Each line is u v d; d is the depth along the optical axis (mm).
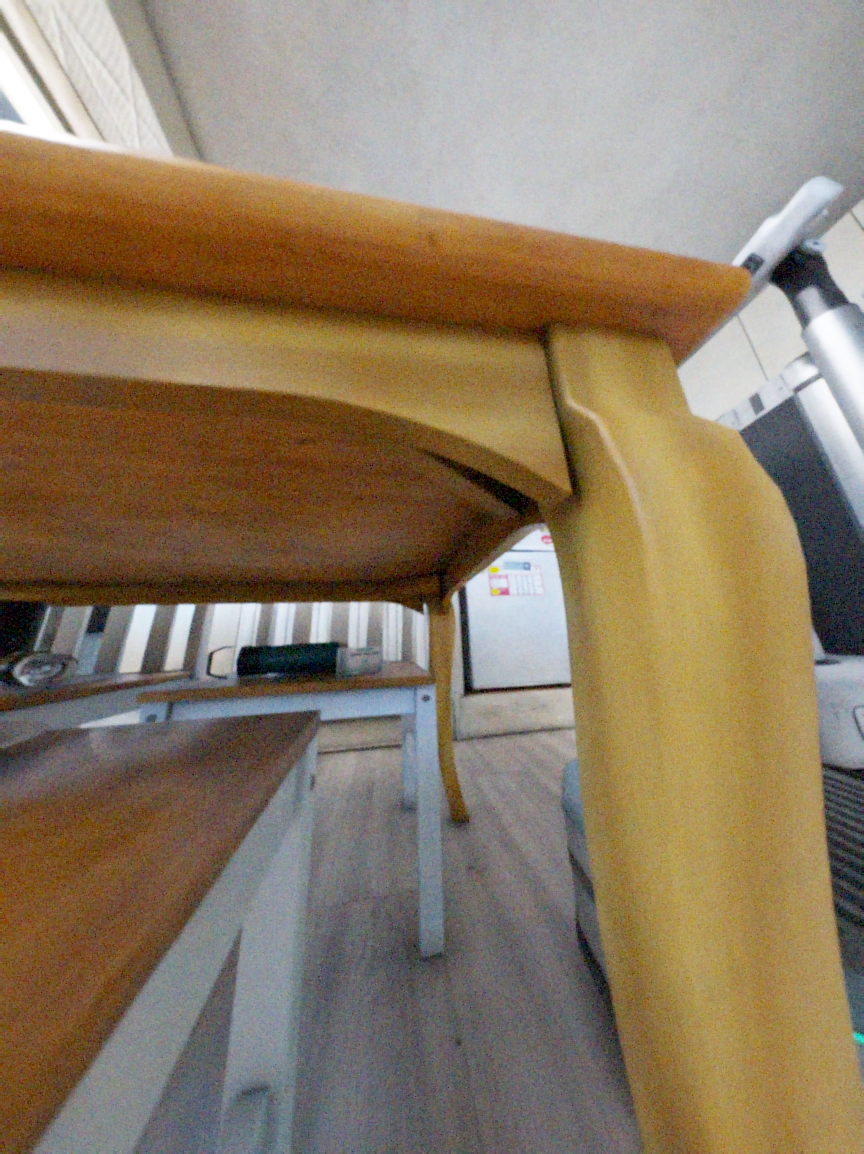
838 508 472
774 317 1237
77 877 87
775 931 97
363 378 140
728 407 1401
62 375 120
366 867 610
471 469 232
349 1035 352
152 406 136
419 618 1396
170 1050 91
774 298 1238
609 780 127
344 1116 292
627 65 877
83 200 113
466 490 240
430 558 631
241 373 131
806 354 515
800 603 118
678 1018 95
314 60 854
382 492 341
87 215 116
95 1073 67
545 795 860
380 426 146
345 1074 320
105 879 86
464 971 415
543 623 1685
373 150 1014
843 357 401
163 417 219
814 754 109
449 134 987
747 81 910
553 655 1640
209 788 139
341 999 387
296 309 146
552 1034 346
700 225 1231
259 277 137
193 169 111
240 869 136
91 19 691
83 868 91
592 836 136
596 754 136
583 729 146
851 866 286
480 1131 280
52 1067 52
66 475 287
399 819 769
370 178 1075
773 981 94
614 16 807
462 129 978
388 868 606
